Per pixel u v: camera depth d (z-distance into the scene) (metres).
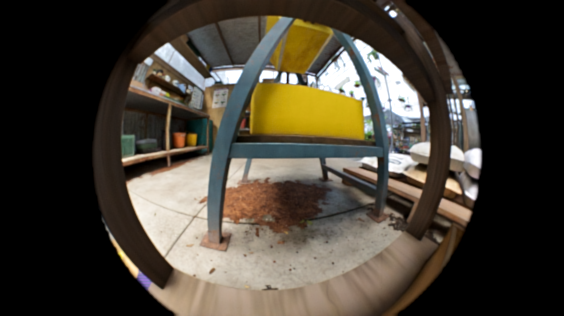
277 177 0.904
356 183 0.447
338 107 0.290
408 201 0.347
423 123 0.478
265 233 0.309
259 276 0.150
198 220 0.300
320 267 0.176
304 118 0.279
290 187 0.703
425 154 0.236
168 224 0.206
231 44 1.549
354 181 0.462
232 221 0.347
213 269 0.134
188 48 0.880
